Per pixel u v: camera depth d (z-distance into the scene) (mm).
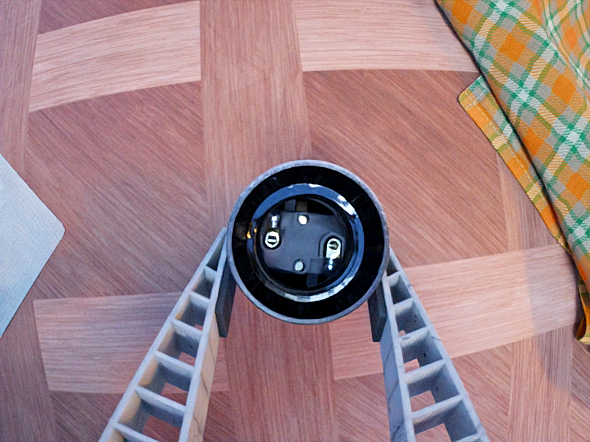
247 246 102
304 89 159
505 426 157
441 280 158
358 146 159
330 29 161
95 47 154
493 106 163
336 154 158
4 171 147
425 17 165
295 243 116
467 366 157
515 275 161
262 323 152
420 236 158
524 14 135
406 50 163
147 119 154
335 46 161
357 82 160
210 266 108
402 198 159
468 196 161
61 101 151
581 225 143
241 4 159
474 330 158
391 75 162
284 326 153
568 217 149
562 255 163
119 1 156
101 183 151
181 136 154
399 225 158
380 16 163
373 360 154
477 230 160
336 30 161
